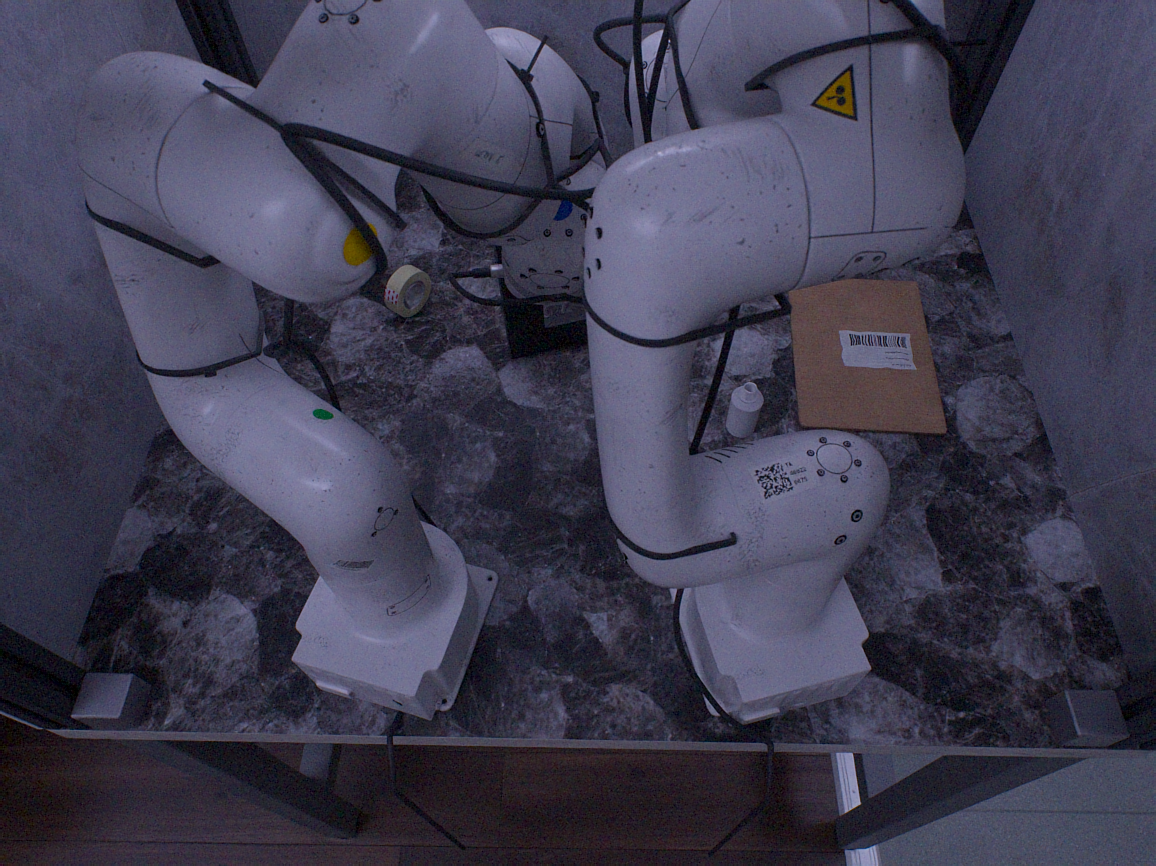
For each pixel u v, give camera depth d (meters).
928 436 0.819
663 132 0.554
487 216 0.466
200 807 1.399
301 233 0.339
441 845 1.360
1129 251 0.692
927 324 0.900
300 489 0.480
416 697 0.615
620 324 0.361
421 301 0.917
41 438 0.667
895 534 0.760
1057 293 0.801
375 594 0.572
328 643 0.634
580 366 0.875
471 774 1.421
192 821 1.387
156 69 0.371
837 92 0.339
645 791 1.401
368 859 1.351
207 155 0.344
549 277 0.575
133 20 0.791
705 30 0.421
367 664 0.624
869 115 0.336
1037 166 0.840
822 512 0.469
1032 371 0.846
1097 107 0.739
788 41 0.349
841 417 0.828
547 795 1.400
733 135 0.343
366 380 0.869
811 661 0.620
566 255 0.551
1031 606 0.719
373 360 0.884
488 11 0.909
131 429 0.794
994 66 0.909
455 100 0.371
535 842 1.361
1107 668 0.688
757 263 0.345
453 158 0.405
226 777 0.900
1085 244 0.755
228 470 0.506
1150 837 1.349
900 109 0.336
